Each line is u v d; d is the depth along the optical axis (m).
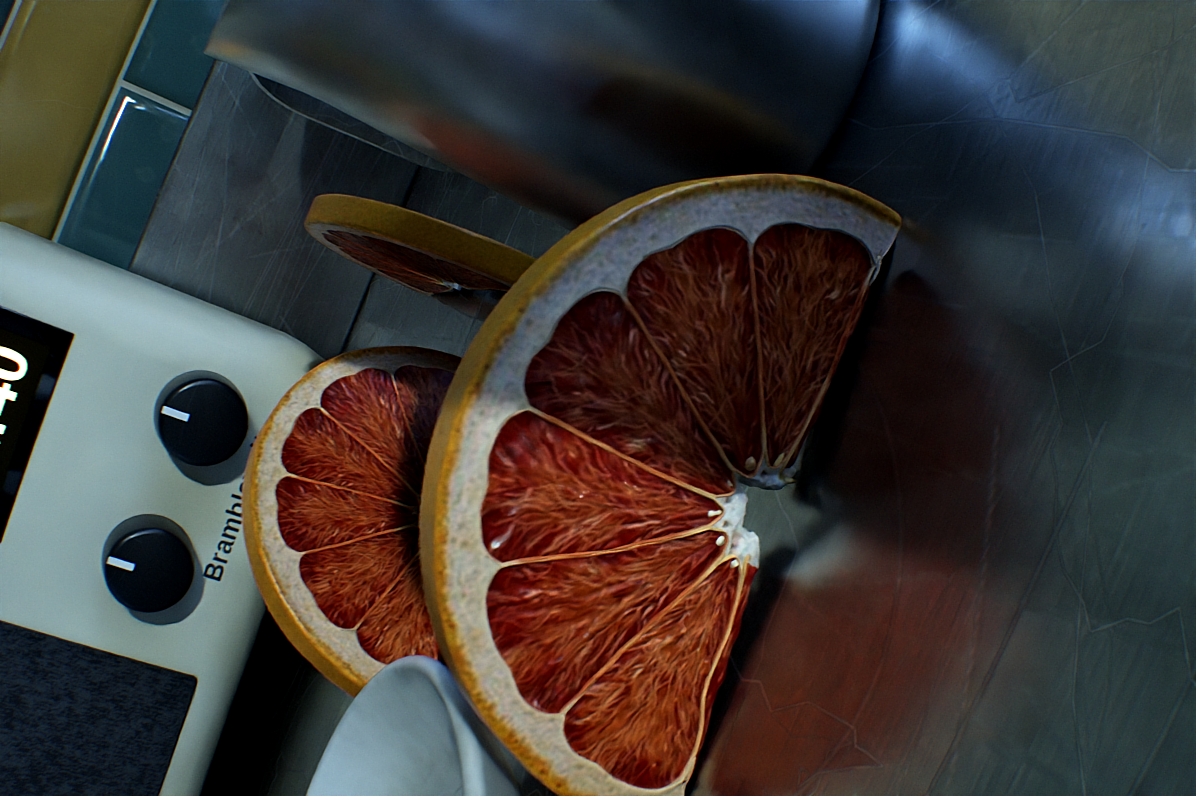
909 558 0.136
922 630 0.130
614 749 0.151
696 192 0.146
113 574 0.311
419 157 0.252
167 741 0.338
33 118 0.397
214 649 0.344
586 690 0.148
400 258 0.305
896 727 0.128
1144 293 0.118
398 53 0.164
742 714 0.153
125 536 0.312
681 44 0.167
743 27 0.169
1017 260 0.138
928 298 0.150
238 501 0.340
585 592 0.146
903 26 0.178
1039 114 0.143
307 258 0.434
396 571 0.253
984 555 0.126
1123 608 0.107
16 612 0.315
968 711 0.120
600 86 0.169
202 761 0.350
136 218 0.420
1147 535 0.108
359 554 0.249
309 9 0.157
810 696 0.143
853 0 0.177
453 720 0.169
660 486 0.149
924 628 0.130
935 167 0.158
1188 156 0.119
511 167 0.184
